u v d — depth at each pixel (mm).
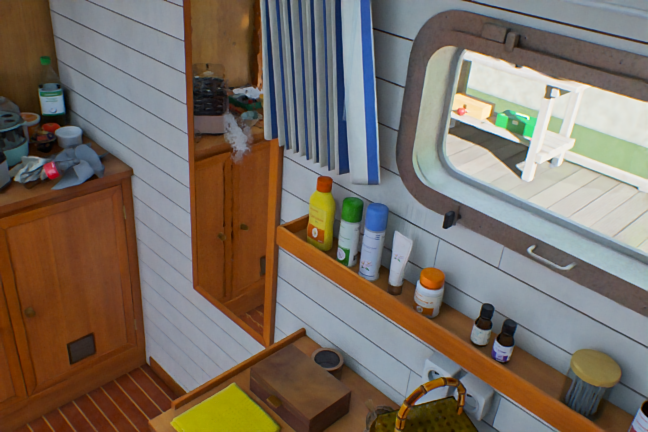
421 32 1078
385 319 1389
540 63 924
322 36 1115
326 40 1097
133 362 2484
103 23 1911
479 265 1151
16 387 2132
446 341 1116
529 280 1082
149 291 2293
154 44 1735
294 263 1575
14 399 2147
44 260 2009
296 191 1478
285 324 1693
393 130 1201
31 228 1931
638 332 967
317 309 1564
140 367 2515
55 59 2246
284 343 1579
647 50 834
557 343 1081
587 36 884
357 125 1147
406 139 1155
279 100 1284
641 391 994
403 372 1400
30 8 2115
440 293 1166
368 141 1165
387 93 1183
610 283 951
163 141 1868
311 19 1109
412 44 1099
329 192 1312
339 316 1508
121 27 1838
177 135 1798
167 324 2268
